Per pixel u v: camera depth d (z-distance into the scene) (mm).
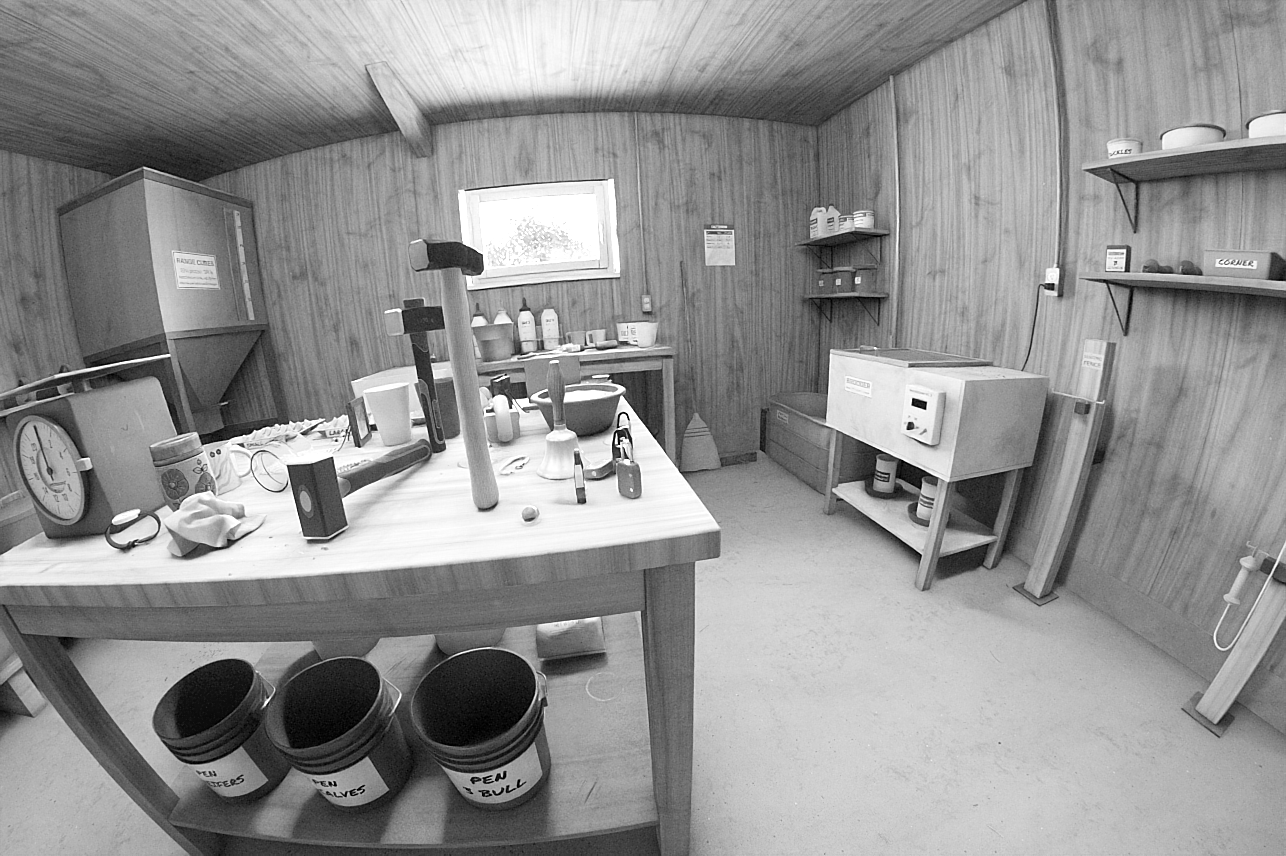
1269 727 522
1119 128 848
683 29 1502
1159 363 929
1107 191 967
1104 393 1045
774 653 1299
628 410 978
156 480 551
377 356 2595
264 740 660
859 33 1426
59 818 511
